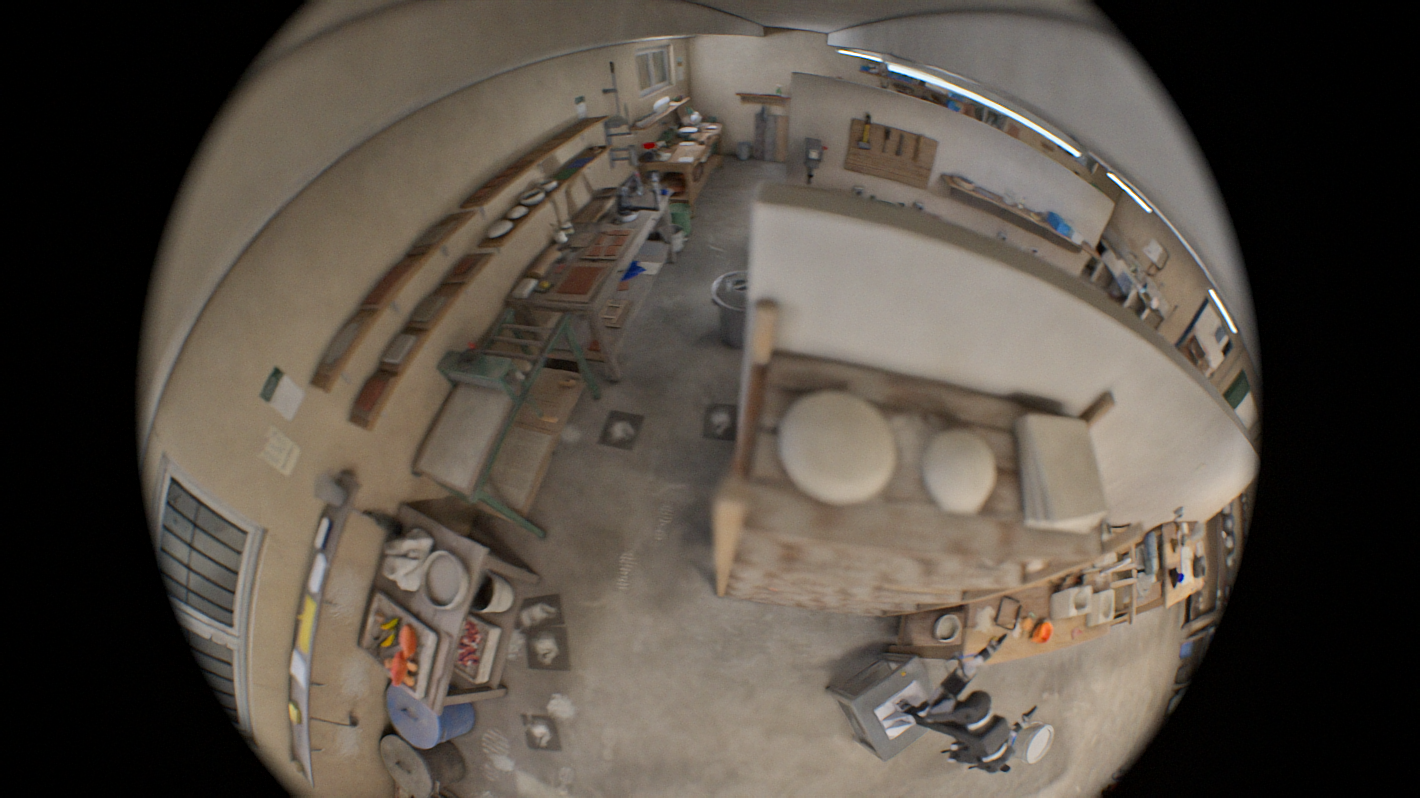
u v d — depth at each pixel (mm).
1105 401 549
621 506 2333
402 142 1054
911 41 686
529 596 1997
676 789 1296
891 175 2416
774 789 1263
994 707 1282
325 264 906
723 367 2916
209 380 385
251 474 621
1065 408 669
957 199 2349
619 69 2645
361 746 754
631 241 2541
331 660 855
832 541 584
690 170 3686
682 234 3967
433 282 1618
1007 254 501
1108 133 129
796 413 697
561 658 1782
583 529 2251
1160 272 2059
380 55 186
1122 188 2481
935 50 544
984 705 616
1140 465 684
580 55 2022
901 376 767
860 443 629
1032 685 1270
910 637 1578
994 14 218
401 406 1554
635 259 3382
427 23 217
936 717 743
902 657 1408
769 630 1863
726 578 1194
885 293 623
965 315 594
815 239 576
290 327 796
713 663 1771
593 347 2712
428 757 997
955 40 418
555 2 432
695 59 4143
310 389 957
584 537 2221
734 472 688
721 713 1593
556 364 2961
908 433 688
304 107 125
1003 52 268
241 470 565
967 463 559
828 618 1869
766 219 569
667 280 3555
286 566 748
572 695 1649
